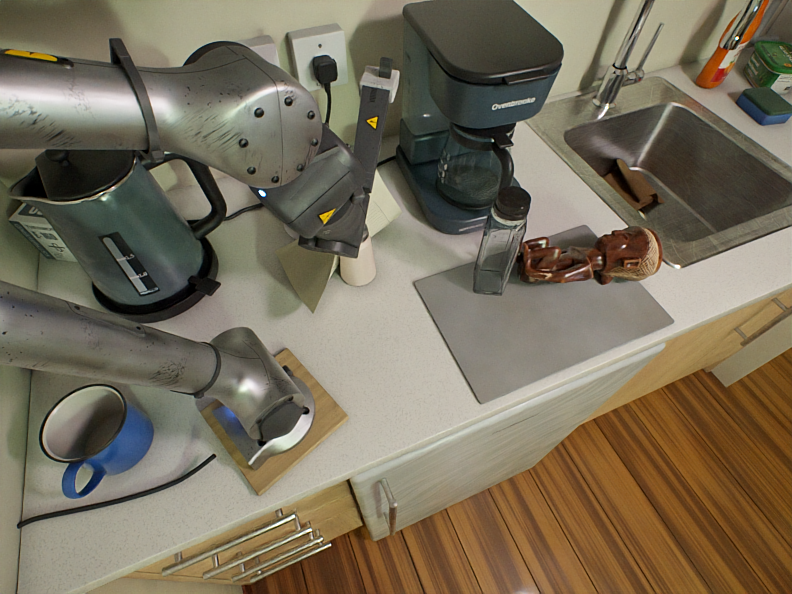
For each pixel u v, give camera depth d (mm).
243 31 649
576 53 927
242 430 511
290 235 735
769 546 1273
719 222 972
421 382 587
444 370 597
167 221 576
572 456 1416
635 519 1311
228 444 527
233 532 683
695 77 1045
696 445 1440
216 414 520
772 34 1105
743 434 1462
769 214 774
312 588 1205
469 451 722
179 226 603
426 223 758
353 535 1281
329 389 580
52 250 682
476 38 566
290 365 588
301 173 295
